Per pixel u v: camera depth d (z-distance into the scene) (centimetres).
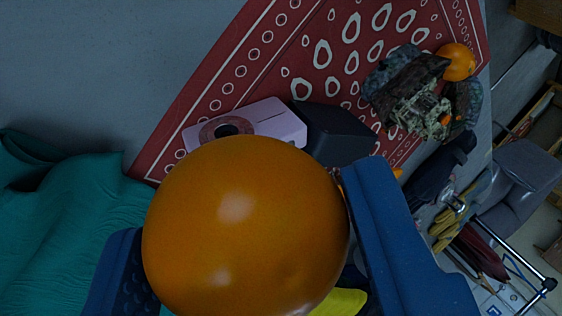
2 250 19.5
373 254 5.8
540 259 279.4
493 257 114.1
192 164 7.1
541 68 272.9
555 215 285.5
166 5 21.6
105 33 20.5
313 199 6.8
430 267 5.2
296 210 6.5
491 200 241.6
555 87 295.8
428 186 58.7
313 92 34.2
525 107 310.2
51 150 22.4
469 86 45.2
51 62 19.7
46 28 18.4
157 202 7.0
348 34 31.9
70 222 24.8
